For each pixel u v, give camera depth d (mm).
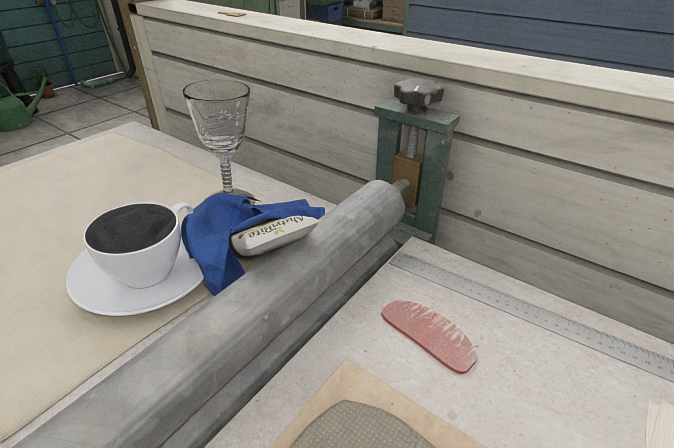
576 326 441
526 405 372
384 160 591
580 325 442
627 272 511
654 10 1533
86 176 689
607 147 461
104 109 3193
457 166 581
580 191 500
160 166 715
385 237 564
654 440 345
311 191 788
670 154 431
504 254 602
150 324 442
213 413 371
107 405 290
